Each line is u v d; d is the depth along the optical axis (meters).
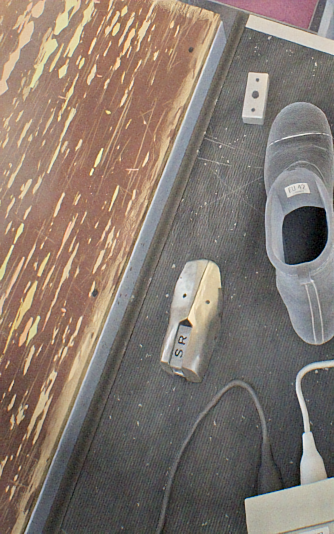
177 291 1.098
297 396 1.040
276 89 1.236
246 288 1.109
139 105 1.239
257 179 1.176
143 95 1.246
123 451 1.035
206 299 1.083
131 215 1.162
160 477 1.017
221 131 1.216
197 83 1.263
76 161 1.210
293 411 1.033
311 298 0.967
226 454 1.020
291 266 0.900
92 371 1.103
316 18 2.261
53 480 1.055
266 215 0.944
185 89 1.242
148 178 1.185
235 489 1.001
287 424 1.027
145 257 1.145
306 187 0.966
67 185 1.194
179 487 1.010
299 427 1.024
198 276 1.102
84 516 1.007
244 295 1.105
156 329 1.098
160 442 1.035
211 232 1.149
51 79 1.277
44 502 1.043
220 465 1.015
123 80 1.261
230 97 1.239
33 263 1.148
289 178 0.954
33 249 1.157
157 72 1.261
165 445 1.033
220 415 1.041
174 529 0.990
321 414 1.028
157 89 1.248
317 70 1.243
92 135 1.226
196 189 1.180
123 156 1.205
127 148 1.210
